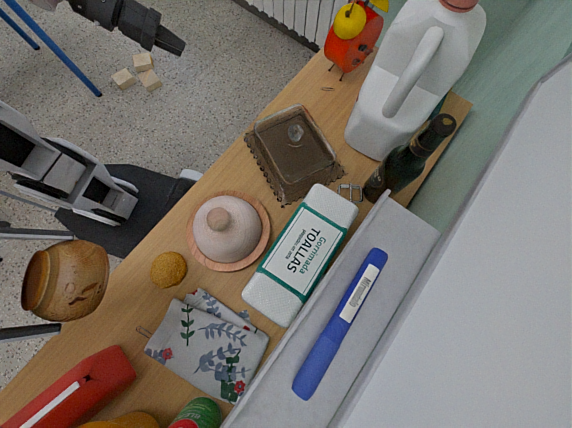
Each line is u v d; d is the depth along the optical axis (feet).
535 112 0.826
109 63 5.677
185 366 1.367
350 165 1.776
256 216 1.512
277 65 5.822
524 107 0.904
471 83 3.006
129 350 1.427
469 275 0.579
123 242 4.103
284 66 5.821
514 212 0.583
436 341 0.533
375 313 0.746
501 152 0.850
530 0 3.163
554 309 0.359
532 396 0.314
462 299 0.546
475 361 0.418
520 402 0.321
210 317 1.440
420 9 1.116
